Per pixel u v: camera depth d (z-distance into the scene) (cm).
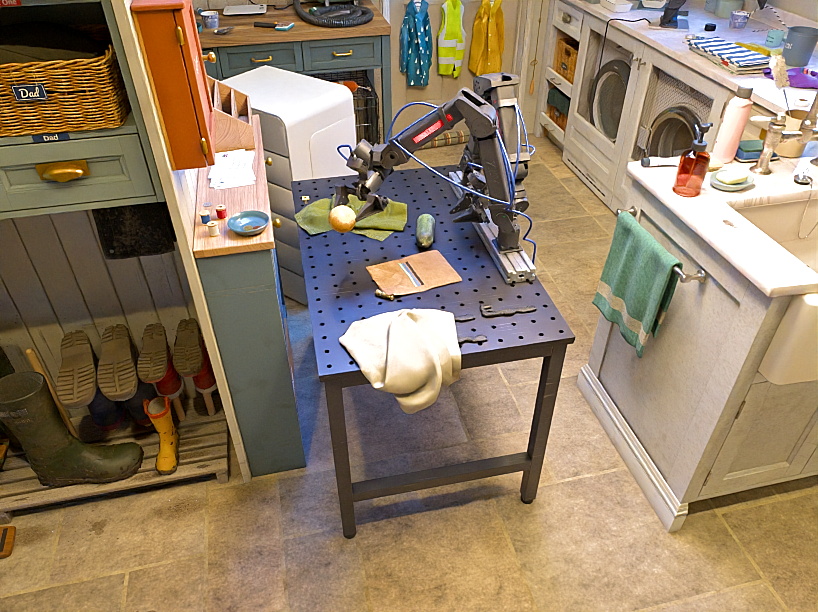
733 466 180.7
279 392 185.7
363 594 175.2
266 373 180.0
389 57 317.8
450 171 224.4
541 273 296.1
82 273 188.0
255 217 159.8
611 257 189.5
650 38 279.0
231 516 195.0
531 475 188.0
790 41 243.2
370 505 197.7
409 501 198.7
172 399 209.4
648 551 184.6
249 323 167.7
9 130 128.2
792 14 280.8
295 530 191.0
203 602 173.9
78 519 194.7
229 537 189.4
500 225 169.8
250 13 322.8
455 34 375.5
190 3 139.5
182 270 195.0
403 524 192.3
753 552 184.0
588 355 251.2
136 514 195.9
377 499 199.4
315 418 226.3
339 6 325.1
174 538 189.3
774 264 139.7
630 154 313.3
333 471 208.0
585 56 343.0
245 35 295.5
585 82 360.2
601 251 310.3
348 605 172.8
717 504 196.8
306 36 300.9
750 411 163.2
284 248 263.3
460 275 174.0
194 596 175.2
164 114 131.1
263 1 339.7
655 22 295.2
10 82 121.9
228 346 170.9
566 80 370.7
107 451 195.8
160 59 124.6
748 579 177.6
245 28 305.2
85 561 183.7
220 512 196.2
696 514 194.1
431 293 167.6
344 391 236.7
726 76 238.2
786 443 179.5
